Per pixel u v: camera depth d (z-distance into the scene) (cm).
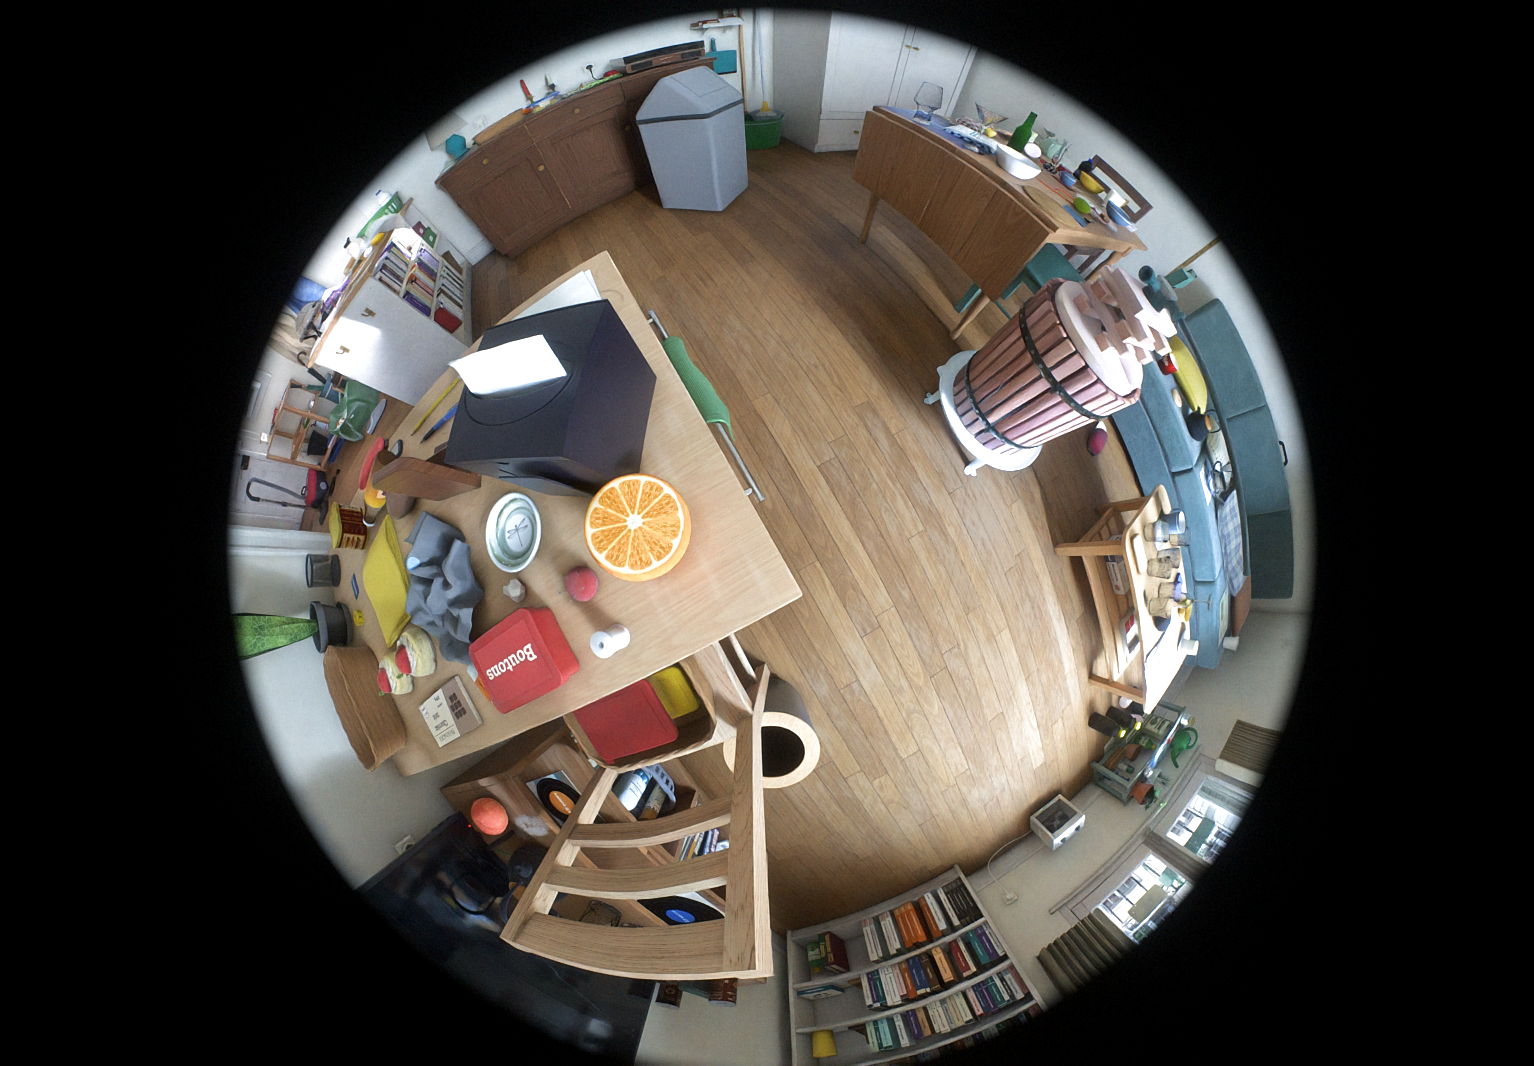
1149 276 19.0
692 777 105.3
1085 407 50.3
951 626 107.9
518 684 29.2
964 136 36.9
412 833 24.7
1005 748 105.9
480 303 113.4
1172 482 84.1
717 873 26.5
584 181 90.7
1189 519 77.7
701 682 57.0
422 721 33.4
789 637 107.7
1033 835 101.2
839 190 116.0
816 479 109.6
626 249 113.8
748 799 38.3
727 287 112.5
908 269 113.4
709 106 49.0
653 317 44.2
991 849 103.3
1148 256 54.8
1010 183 37.4
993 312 113.0
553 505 34.8
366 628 33.9
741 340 111.4
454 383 35.1
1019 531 109.3
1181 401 67.6
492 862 32.4
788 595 34.6
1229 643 58.0
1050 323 43.9
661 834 36.8
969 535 109.1
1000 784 105.2
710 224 114.3
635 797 80.6
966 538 109.0
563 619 34.4
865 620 108.0
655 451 35.1
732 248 113.5
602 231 114.7
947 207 59.6
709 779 105.7
